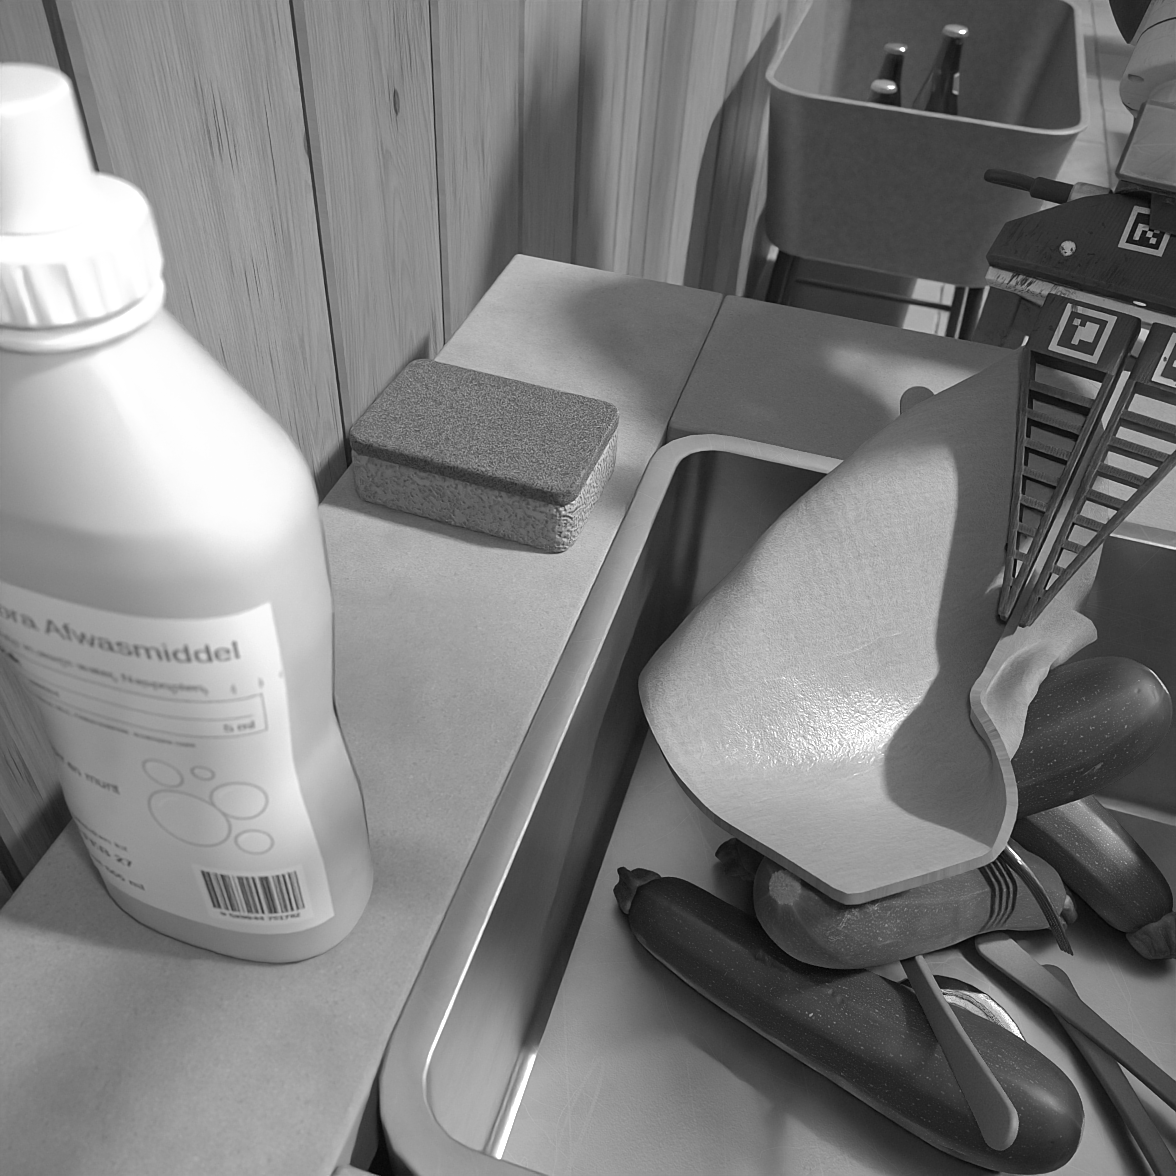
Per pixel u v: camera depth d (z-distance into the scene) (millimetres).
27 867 404
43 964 299
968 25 1749
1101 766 428
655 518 450
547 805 365
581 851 476
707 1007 464
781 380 530
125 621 209
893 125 1324
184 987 296
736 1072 445
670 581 534
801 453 486
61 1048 283
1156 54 384
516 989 395
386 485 435
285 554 211
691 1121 430
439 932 311
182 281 407
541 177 792
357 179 521
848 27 1796
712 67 1328
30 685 241
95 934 306
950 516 436
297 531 213
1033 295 429
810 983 429
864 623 432
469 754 357
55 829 413
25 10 308
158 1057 282
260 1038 287
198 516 197
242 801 251
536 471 416
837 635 430
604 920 491
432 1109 300
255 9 411
